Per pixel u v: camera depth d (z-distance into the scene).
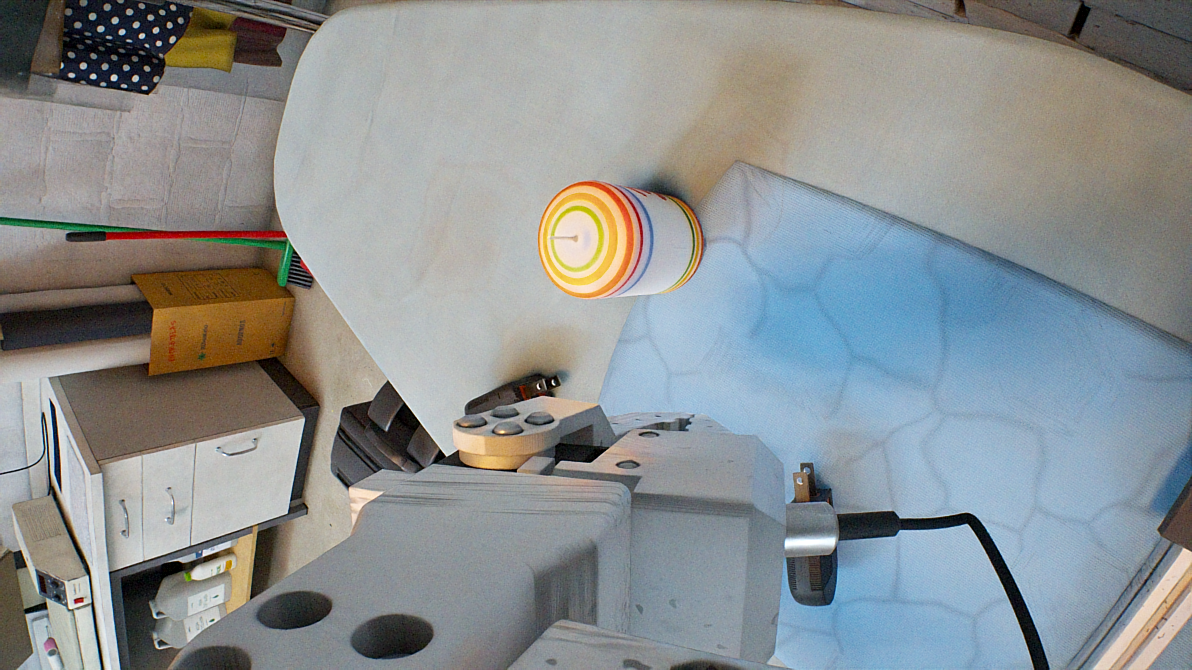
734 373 0.304
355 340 1.946
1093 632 0.220
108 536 1.549
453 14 0.377
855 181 0.262
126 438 1.559
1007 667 0.242
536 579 0.058
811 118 0.269
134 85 1.099
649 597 0.098
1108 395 0.213
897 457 0.265
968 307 0.242
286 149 0.496
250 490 1.957
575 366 0.356
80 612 1.611
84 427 1.510
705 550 0.094
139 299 1.759
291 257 1.940
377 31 0.419
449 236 0.399
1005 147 0.225
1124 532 0.211
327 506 2.167
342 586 0.052
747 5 0.278
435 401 0.424
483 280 0.387
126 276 1.815
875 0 0.797
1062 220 0.217
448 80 0.385
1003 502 0.240
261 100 1.899
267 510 2.071
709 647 0.096
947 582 0.256
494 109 0.367
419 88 0.400
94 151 1.535
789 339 0.287
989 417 0.241
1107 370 0.212
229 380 2.000
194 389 1.878
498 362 0.388
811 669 0.296
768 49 0.274
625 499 0.077
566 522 0.067
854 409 0.273
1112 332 0.210
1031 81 0.215
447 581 0.054
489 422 0.128
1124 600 0.207
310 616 0.051
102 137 1.533
